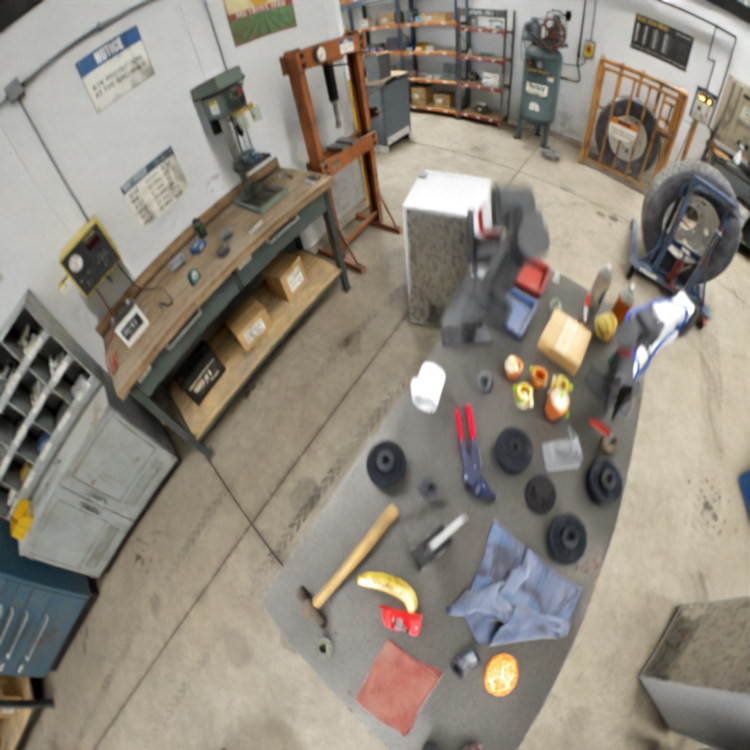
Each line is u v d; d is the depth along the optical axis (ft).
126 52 2.888
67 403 4.329
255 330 6.788
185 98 4.302
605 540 2.162
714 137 5.692
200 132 4.953
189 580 5.141
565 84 10.395
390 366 6.916
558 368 3.082
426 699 1.871
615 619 3.652
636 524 4.300
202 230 5.512
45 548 3.548
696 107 5.553
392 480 2.706
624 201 9.248
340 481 5.813
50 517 3.597
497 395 3.059
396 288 8.110
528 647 1.917
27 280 3.128
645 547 4.051
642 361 2.299
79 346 4.378
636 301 6.741
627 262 7.518
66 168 3.043
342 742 3.542
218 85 3.721
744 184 6.102
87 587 4.714
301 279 7.488
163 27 3.140
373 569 2.457
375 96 11.010
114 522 5.060
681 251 5.620
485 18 10.454
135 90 3.425
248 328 6.599
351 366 7.084
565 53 9.296
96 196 3.773
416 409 3.134
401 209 10.090
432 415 3.074
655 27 5.508
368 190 8.916
